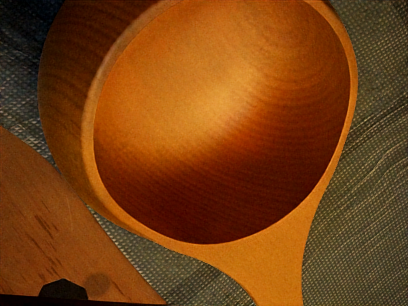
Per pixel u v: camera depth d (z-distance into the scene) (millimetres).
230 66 269
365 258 354
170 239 226
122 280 304
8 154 264
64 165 216
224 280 324
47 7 247
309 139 253
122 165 261
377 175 336
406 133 333
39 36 250
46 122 218
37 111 260
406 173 343
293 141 260
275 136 267
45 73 215
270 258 244
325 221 334
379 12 298
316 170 242
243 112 274
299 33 253
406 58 316
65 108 205
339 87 236
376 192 340
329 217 334
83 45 200
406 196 349
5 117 256
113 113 260
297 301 256
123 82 258
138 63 258
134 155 265
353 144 323
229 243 234
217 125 274
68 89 203
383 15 299
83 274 296
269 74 269
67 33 208
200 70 267
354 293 361
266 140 269
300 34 253
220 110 274
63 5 221
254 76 271
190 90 269
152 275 308
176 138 272
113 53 195
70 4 214
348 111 230
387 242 356
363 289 362
